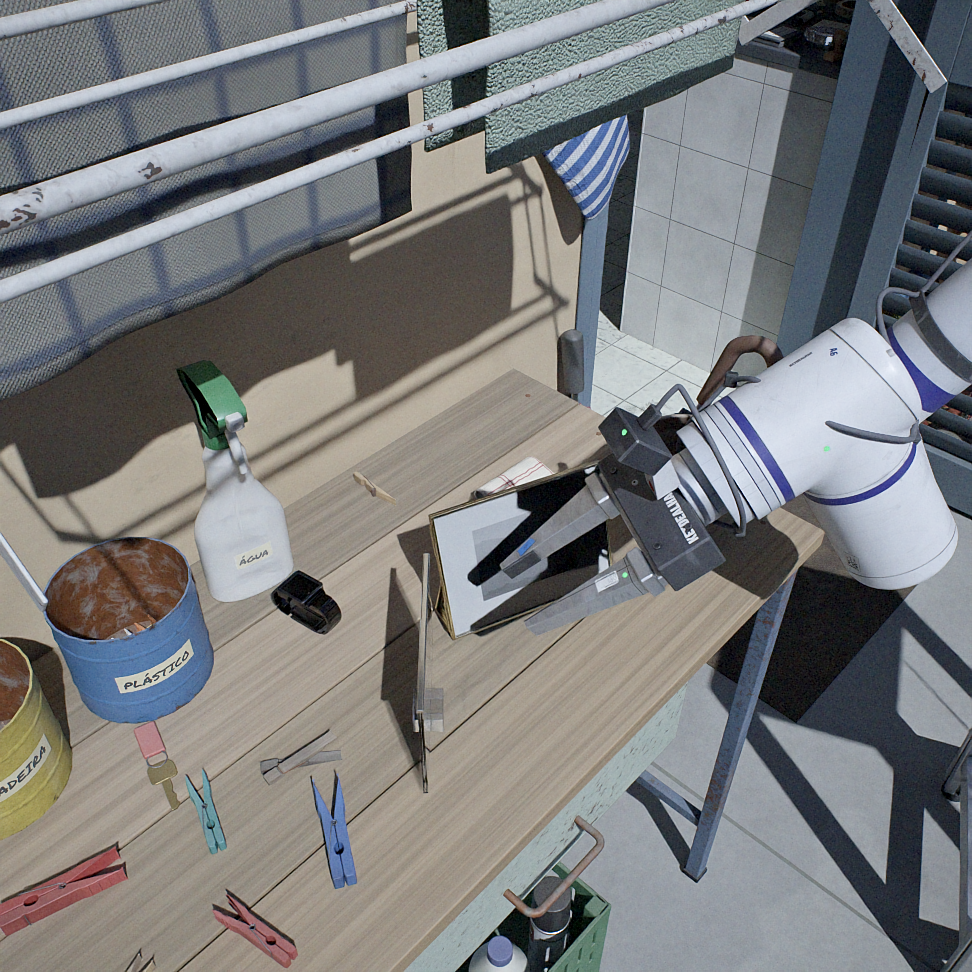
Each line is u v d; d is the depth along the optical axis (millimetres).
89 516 948
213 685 945
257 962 748
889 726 1867
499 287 1266
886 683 1944
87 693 896
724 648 2001
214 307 942
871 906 1602
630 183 3711
